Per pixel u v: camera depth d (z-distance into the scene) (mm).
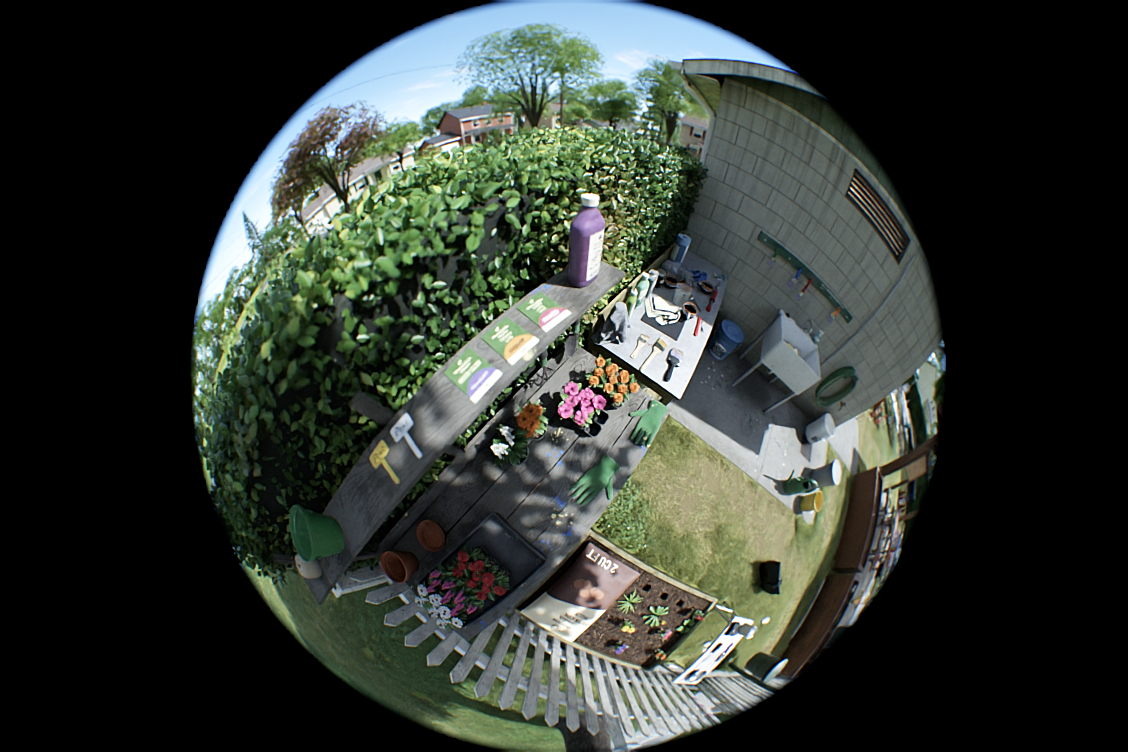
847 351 987
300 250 146
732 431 1768
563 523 763
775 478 1491
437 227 345
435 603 422
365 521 276
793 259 1072
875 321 548
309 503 262
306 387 231
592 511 788
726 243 1504
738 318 1940
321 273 215
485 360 470
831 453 1491
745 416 1838
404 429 385
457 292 481
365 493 307
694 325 1306
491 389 437
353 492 301
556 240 547
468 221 381
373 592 380
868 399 847
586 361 1118
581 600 899
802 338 1363
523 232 473
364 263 235
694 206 1455
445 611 403
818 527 1043
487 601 564
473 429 905
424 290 400
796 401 1848
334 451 337
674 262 1551
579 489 821
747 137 608
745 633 418
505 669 389
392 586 510
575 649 847
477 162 326
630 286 1279
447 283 441
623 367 1237
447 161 444
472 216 361
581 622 817
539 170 413
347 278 231
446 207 367
